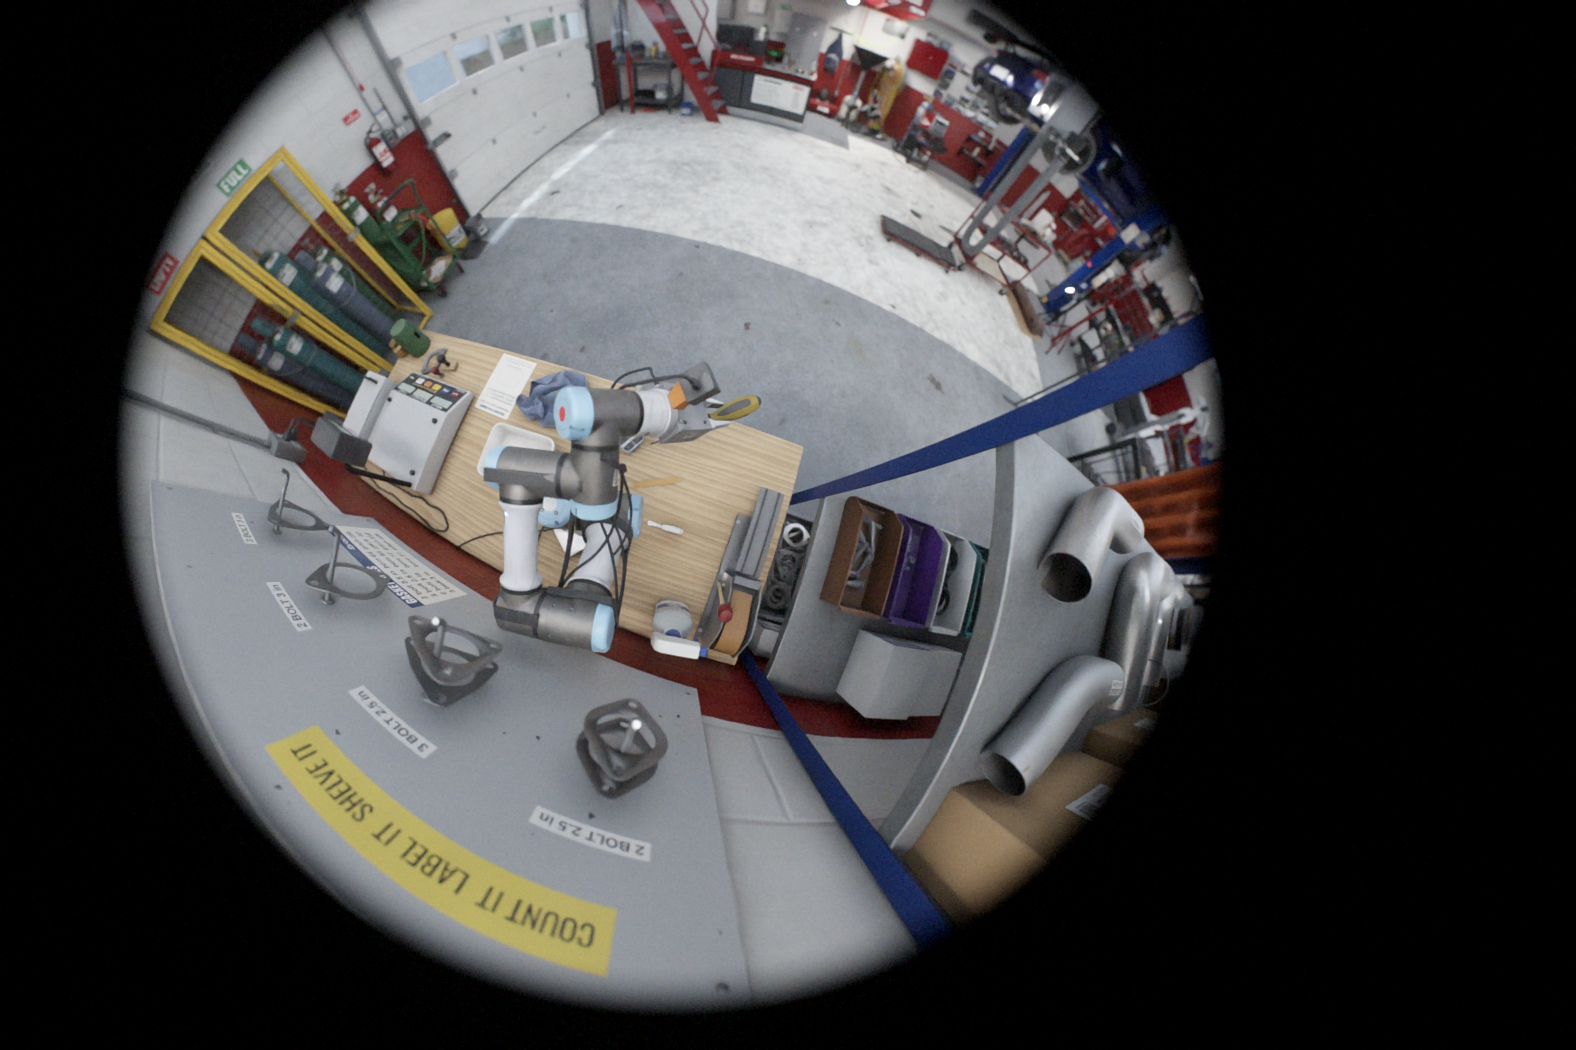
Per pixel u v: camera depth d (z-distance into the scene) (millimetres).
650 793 198
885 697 415
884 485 1676
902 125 2890
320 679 128
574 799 164
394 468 705
